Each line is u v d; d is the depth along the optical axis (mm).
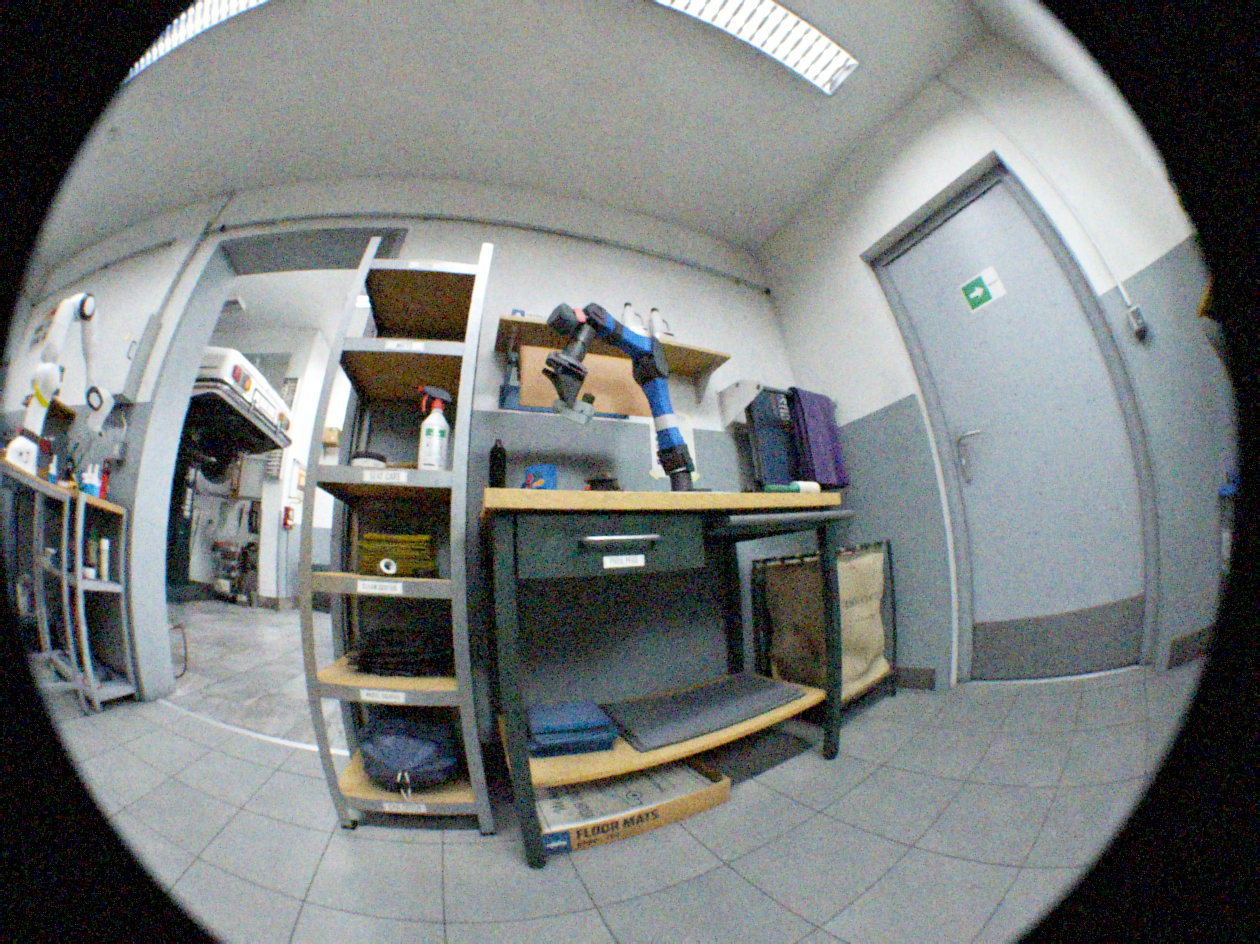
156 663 586
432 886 381
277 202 1178
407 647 800
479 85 1087
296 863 269
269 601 3537
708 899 389
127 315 673
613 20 838
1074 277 559
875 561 1286
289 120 855
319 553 4760
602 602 1331
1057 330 704
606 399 1186
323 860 327
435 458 907
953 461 1221
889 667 1296
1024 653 763
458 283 1104
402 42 739
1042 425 821
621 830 644
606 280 1748
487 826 630
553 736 766
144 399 737
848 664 1180
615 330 970
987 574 1019
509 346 1414
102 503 446
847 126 1242
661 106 1301
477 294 1015
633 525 819
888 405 1467
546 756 748
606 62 1056
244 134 757
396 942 182
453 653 1096
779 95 1160
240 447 2912
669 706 1057
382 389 1137
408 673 779
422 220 1472
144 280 735
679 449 1048
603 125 1407
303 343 4574
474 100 1163
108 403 513
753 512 969
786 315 2097
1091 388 588
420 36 741
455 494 857
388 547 910
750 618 1535
